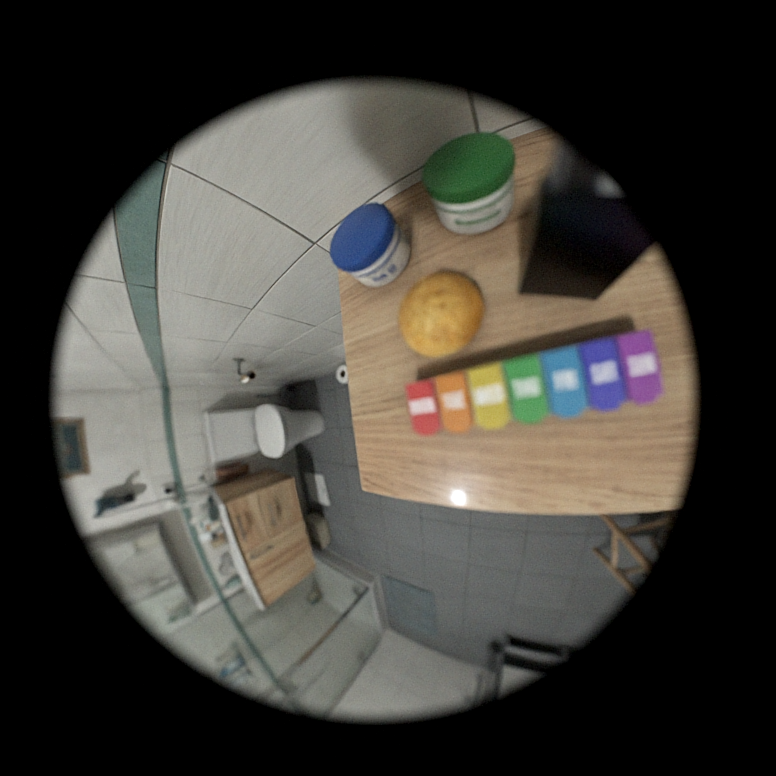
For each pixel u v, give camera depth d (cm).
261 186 12.9
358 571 131.1
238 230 17.5
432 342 13.3
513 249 11.3
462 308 11.6
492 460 13.8
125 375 50.5
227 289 28.5
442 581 94.0
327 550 160.0
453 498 15.8
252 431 128.7
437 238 14.8
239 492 99.2
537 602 59.9
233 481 118.0
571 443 10.2
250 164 10.2
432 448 16.8
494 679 50.5
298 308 42.2
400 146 10.9
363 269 15.2
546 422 11.3
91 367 34.8
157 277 19.0
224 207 13.7
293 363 93.9
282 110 6.4
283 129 8.0
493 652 62.1
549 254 6.6
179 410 98.0
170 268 18.6
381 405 19.8
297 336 59.7
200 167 8.5
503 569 73.3
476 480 14.5
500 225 11.4
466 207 10.1
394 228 13.1
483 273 13.0
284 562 105.1
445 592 92.5
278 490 114.7
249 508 95.8
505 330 12.6
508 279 11.9
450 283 11.8
